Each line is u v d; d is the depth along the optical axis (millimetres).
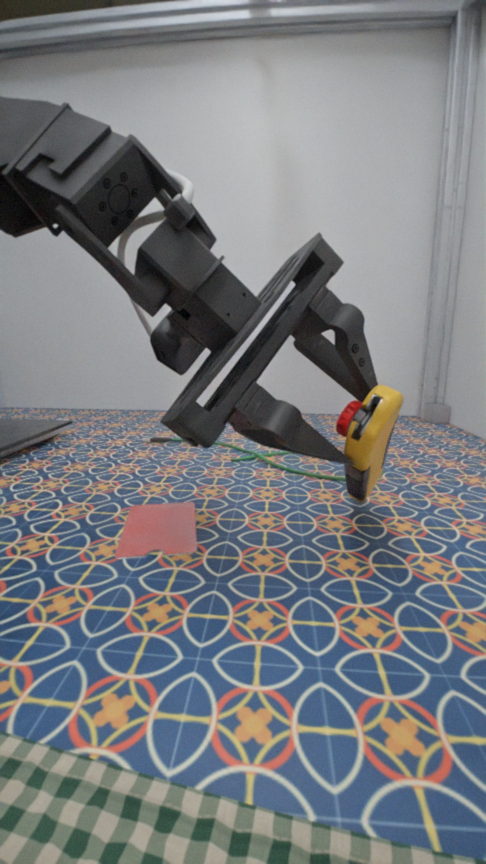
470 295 656
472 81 629
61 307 827
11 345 857
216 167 735
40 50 704
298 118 702
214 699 160
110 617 209
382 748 139
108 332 829
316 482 417
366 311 770
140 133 733
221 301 202
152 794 123
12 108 192
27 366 865
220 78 698
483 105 608
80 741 141
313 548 282
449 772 130
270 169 727
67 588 233
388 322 770
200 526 315
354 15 627
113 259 184
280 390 823
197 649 187
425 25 643
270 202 740
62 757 134
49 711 153
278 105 700
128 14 654
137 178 186
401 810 119
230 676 172
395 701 158
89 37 676
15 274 819
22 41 680
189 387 216
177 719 151
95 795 122
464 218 678
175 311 236
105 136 175
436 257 710
